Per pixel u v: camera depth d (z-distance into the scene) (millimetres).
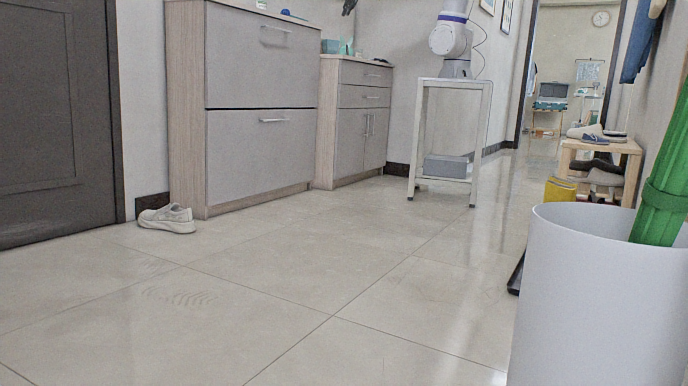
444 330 1231
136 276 1449
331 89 2717
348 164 2928
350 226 2118
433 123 3292
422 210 2489
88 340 1085
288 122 2476
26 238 1638
